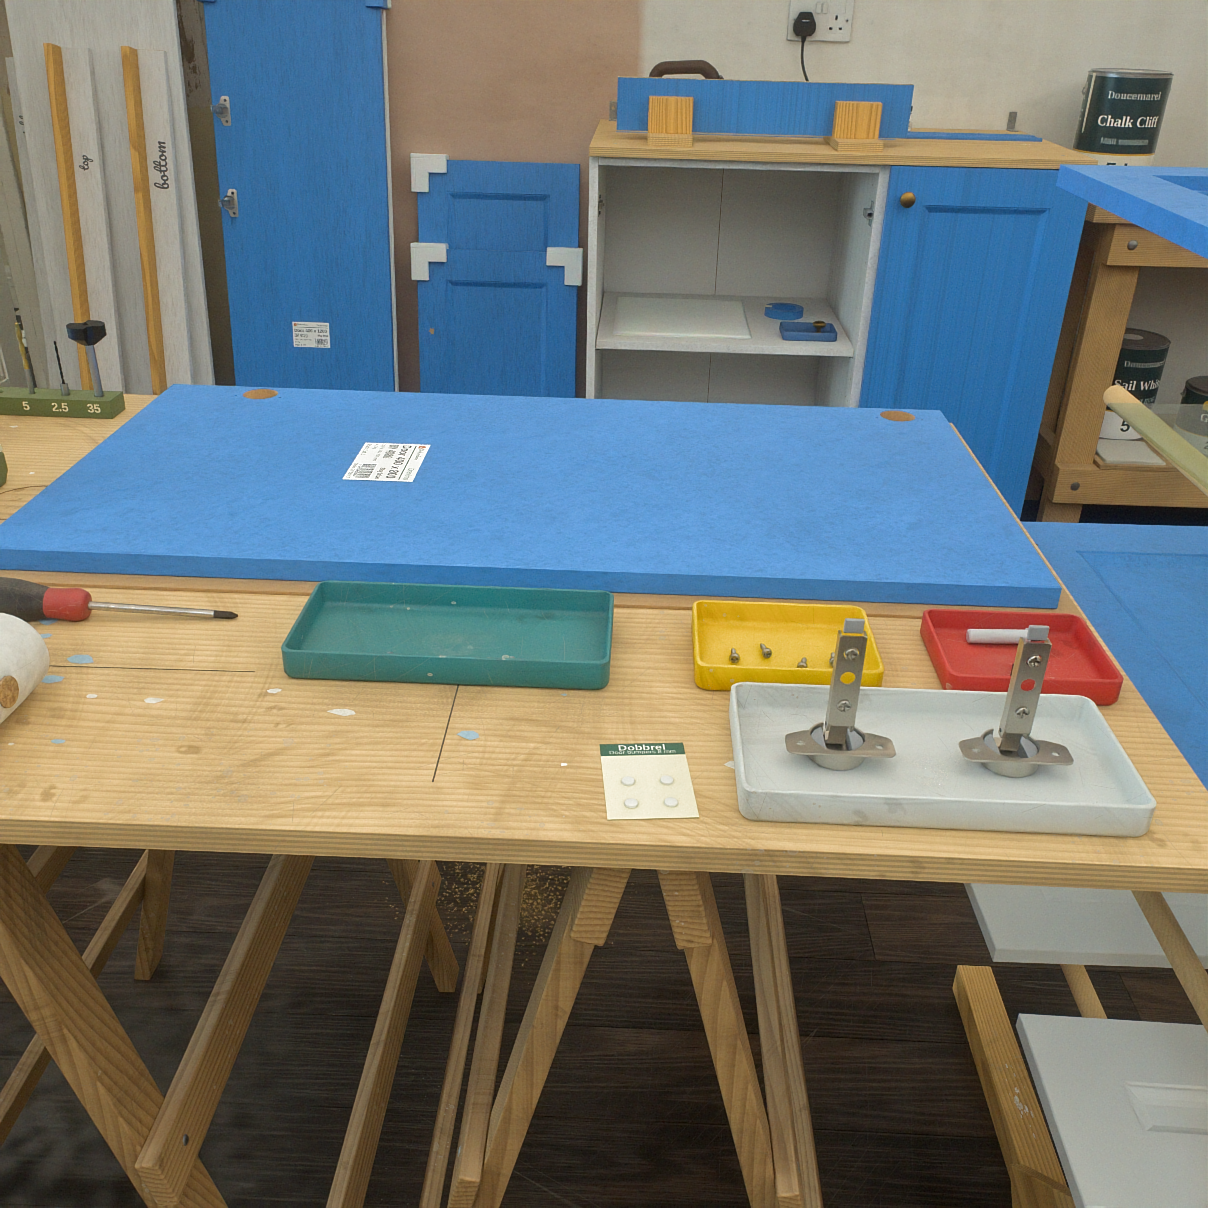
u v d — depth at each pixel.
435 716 0.701
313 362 2.843
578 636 0.786
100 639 0.773
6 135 2.802
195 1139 0.839
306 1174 1.281
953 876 0.605
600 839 0.604
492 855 0.609
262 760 0.658
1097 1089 1.025
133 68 2.552
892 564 0.855
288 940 1.591
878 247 2.364
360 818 0.614
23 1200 1.249
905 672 0.761
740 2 2.623
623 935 1.613
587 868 0.660
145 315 2.799
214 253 2.931
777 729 0.693
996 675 0.722
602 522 0.910
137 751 0.663
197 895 1.665
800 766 0.660
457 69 2.709
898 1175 1.298
